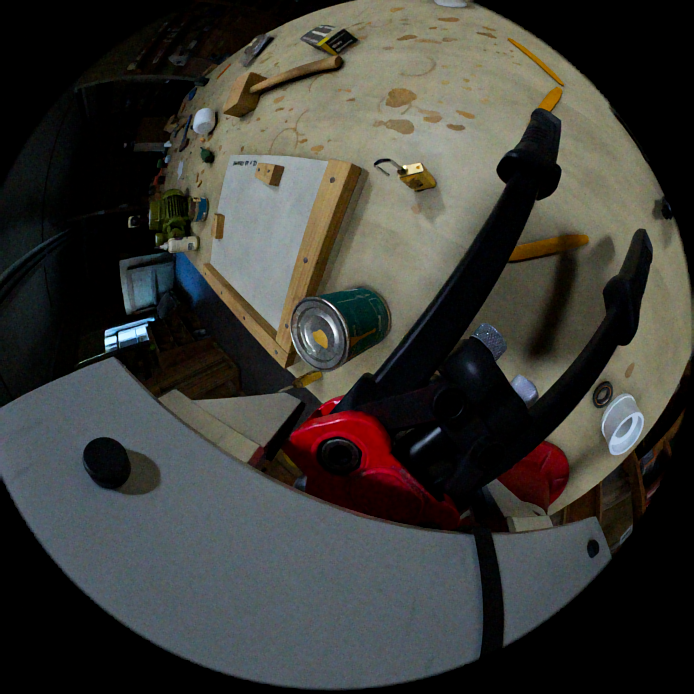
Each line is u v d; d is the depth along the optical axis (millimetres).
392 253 270
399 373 63
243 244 445
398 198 241
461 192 191
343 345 227
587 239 107
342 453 56
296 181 310
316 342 260
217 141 470
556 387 52
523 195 54
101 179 3478
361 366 350
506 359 208
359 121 228
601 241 94
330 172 243
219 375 2615
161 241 603
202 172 563
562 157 90
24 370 728
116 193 4341
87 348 2326
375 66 164
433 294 251
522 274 176
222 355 2803
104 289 4155
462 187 188
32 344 1049
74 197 2511
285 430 61
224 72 375
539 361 180
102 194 3863
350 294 265
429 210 223
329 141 269
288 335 379
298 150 309
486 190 172
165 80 1275
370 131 226
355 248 302
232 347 2691
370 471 50
